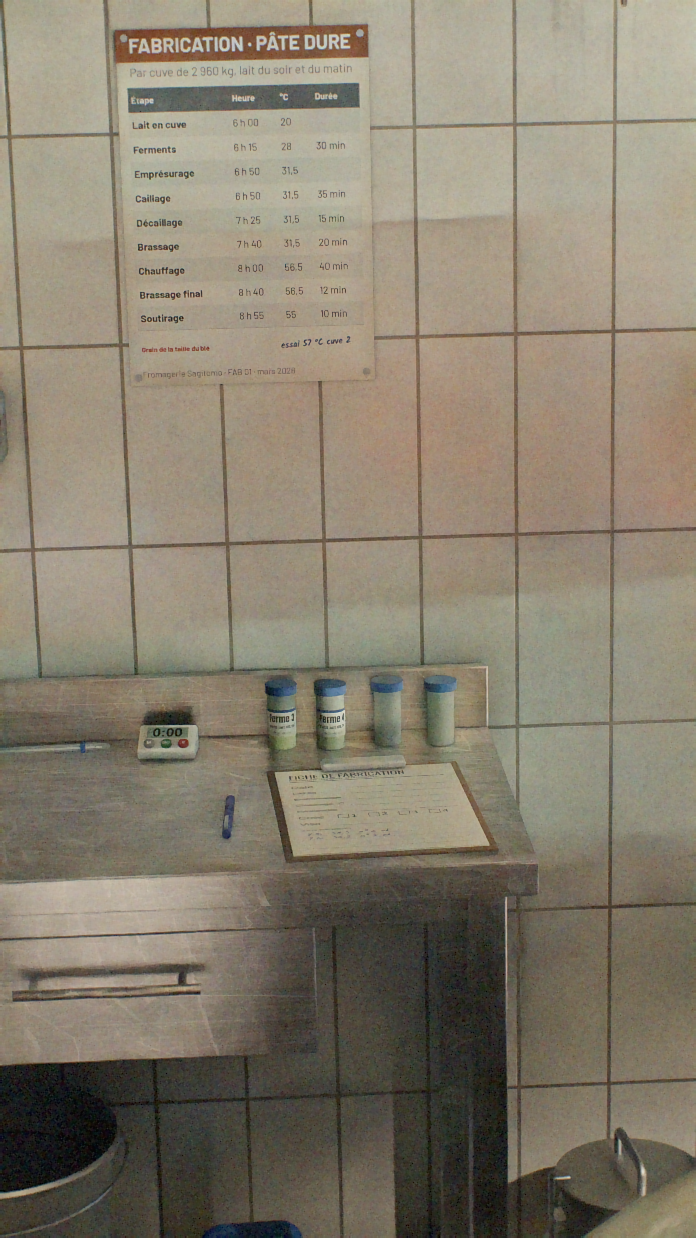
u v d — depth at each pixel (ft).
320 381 9.108
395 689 9.094
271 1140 9.899
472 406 9.164
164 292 8.982
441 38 8.810
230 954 8.053
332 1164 9.941
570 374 9.152
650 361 9.155
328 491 9.218
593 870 9.671
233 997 8.093
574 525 9.303
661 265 9.064
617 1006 9.828
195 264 8.961
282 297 9.010
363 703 9.332
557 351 9.127
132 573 9.260
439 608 9.360
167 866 7.877
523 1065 9.873
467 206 8.970
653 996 9.825
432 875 7.852
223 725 9.325
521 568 9.336
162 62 8.769
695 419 9.222
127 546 9.232
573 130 8.919
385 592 9.332
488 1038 8.117
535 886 7.881
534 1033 9.839
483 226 8.992
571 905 9.705
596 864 9.665
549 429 9.202
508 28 8.811
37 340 9.013
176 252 8.946
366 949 9.706
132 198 8.887
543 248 9.025
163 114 8.816
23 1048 8.100
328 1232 10.020
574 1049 9.867
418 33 8.801
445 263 9.020
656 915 9.735
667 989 9.820
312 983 8.096
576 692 9.476
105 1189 8.703
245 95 8.814
